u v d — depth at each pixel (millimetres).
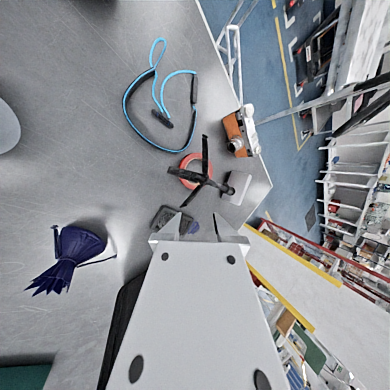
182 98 241
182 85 235
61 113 172
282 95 1539
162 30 198
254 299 59
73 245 187
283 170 2063
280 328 1286
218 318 54
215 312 56
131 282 280
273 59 1315
